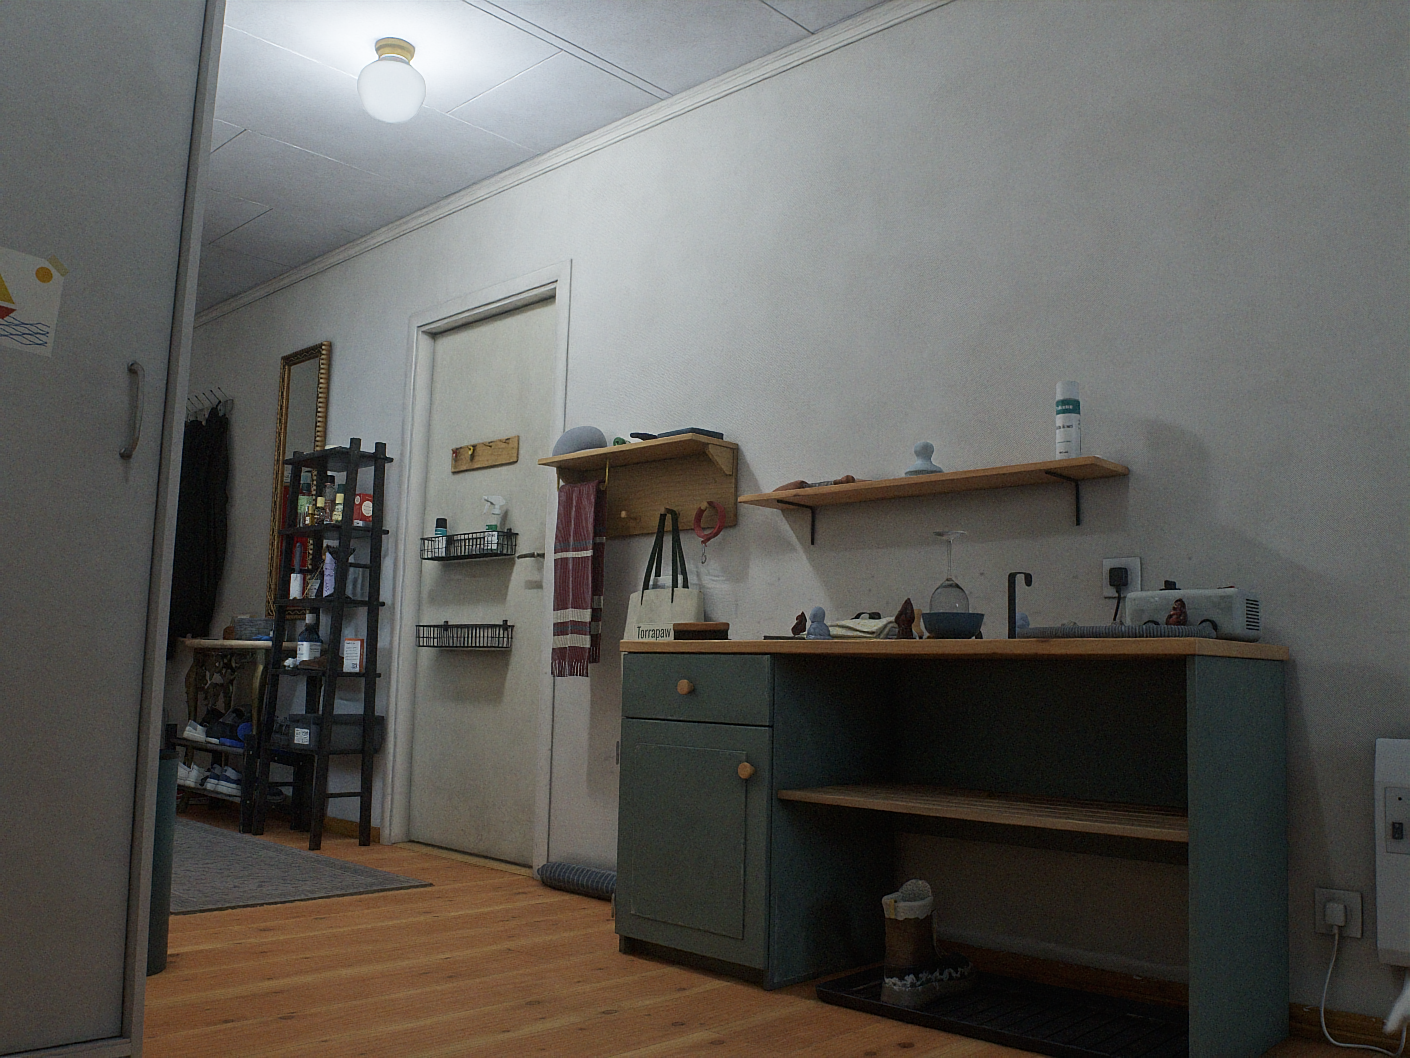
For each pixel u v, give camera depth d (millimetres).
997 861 2668
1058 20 2790
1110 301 2626
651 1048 2069
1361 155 2281
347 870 3758
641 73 3540
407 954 2699
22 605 1713
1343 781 2187
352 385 4925
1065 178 2735
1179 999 2339
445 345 4583
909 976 2336
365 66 3330
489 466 4293
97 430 1809
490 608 4196
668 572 3505
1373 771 2153
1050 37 2801
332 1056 1961
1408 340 2190
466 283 4415
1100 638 2040
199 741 4906
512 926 3040
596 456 3525
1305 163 2356
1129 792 2439
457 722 4261
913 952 2345
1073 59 2751
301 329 5306
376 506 4453
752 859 2523
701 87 3594
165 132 1915
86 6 1830
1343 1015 2129
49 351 1764
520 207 4230
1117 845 2443
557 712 3784
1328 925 2167
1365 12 2298
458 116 3843
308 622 4514
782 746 2559
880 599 2972
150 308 1882
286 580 4640
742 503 3330
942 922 2747
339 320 5067
